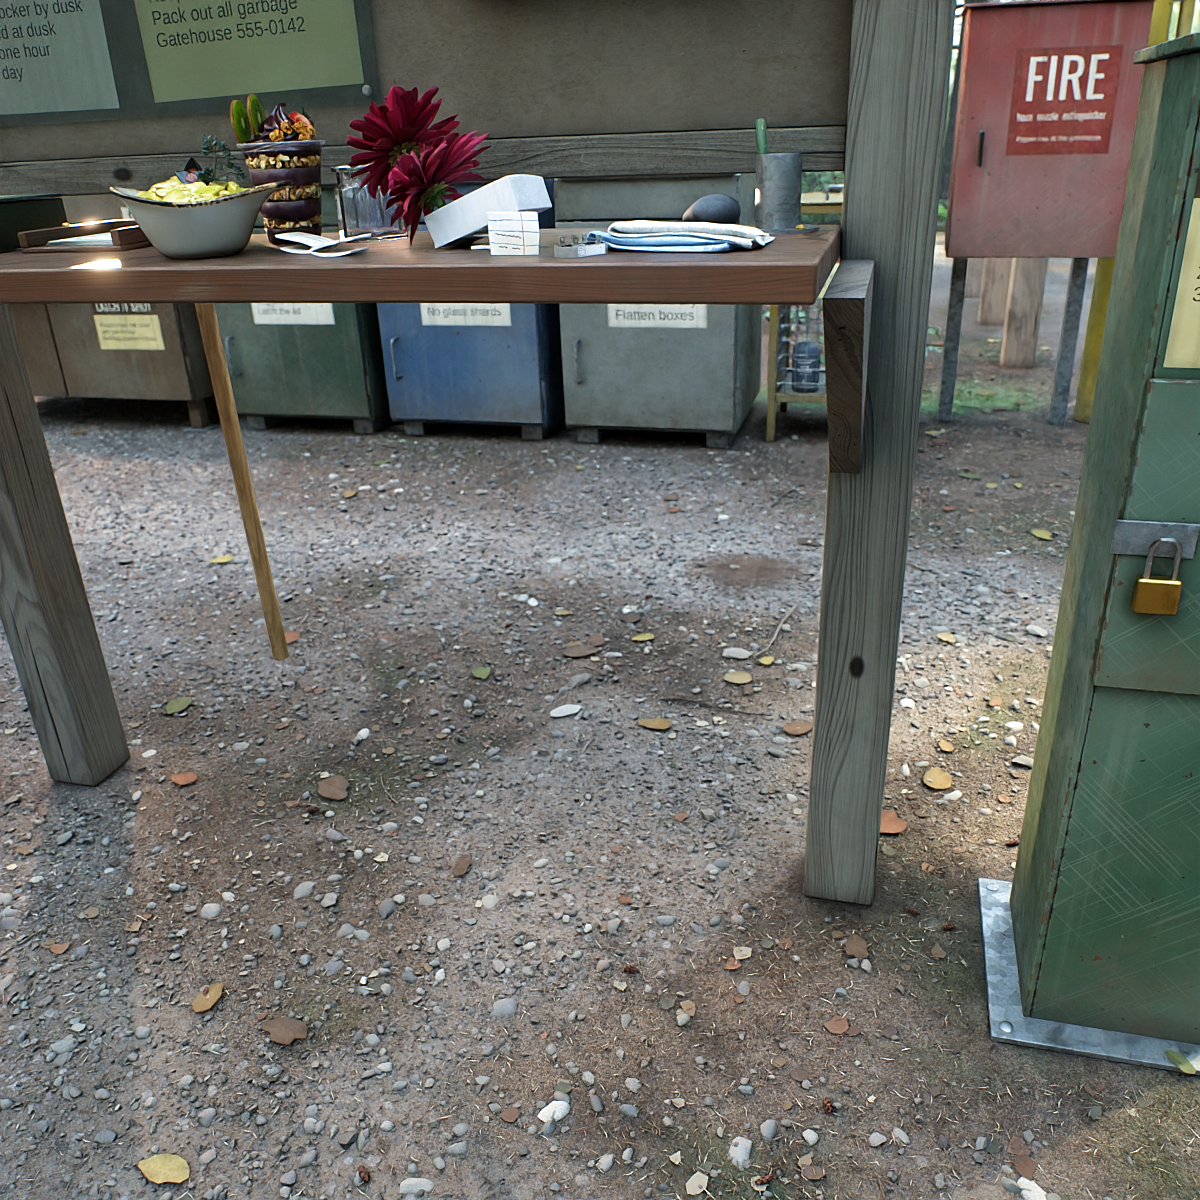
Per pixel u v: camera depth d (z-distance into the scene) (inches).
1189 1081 46.18
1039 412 153.66
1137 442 37.22
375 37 46.54
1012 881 59.03
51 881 62.22
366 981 53.83
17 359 61.70
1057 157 123.21
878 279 43.72
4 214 47.56
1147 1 114.38
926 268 43.03
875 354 45.04
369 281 36.36
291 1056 49.57
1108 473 40.92
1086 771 43.35
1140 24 115.45
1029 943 49.70
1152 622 39.55
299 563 108.66
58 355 160.64
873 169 42.00
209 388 160.36
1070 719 44.52
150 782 71.71
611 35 43.89
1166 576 38.38
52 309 157.02
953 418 151.56
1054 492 120.58
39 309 157.67
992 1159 43.16
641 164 45.10
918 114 40.73
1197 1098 45.44
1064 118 121.31
